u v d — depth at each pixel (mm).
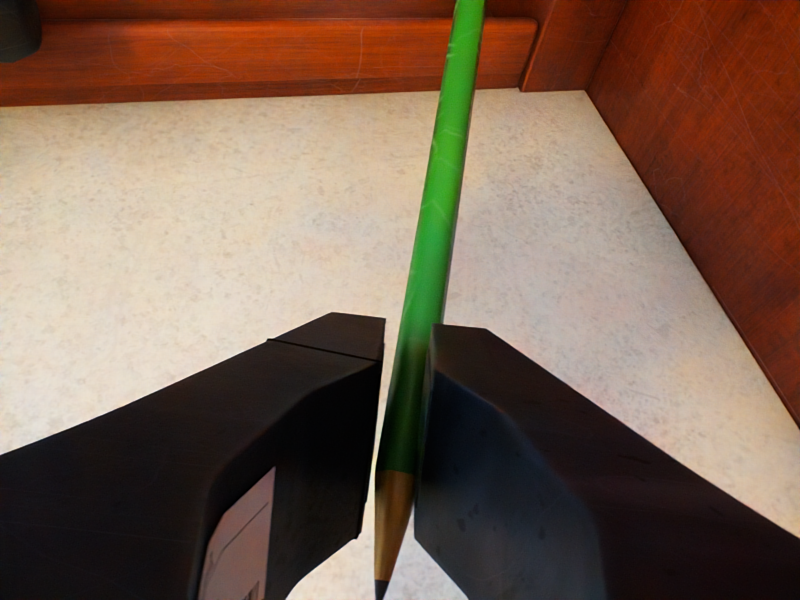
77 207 241
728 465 220
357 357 79
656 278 266
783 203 228
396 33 280
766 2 224
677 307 258
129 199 247
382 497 92
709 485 57
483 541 72
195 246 239
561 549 55
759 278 243
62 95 267
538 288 253
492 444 70
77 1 295
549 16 291
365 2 332
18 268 222
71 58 252
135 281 226
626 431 67
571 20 296
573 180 293
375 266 247
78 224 237
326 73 287
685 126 270
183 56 263
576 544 53
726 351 249
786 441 229
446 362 81
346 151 282
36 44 207
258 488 58
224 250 240
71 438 53
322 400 70
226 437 56
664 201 289
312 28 269
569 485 55
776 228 232
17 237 230
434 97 314
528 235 269
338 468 77
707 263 268
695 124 264
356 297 237
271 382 69
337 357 79
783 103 223
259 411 62
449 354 85
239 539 56
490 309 243
